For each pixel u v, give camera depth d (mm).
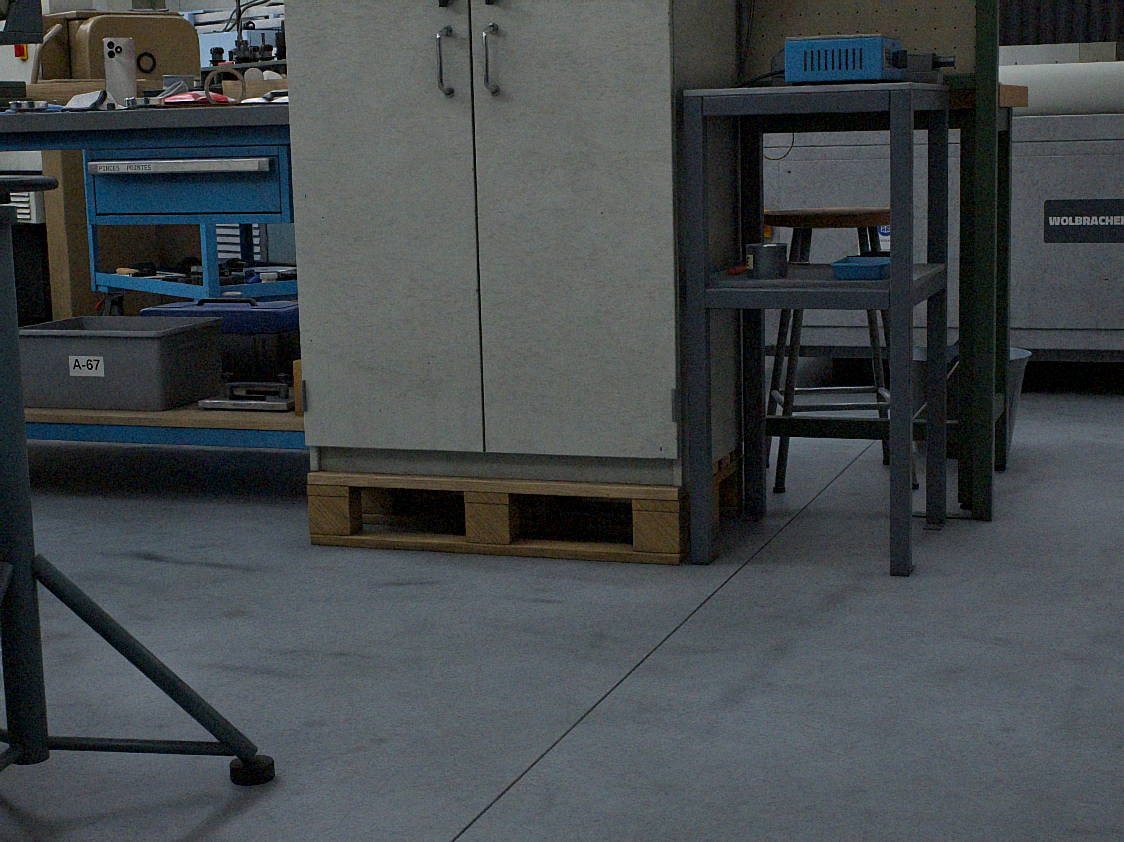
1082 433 4681
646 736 2474
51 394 4216
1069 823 2132
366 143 3487
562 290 3401
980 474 3705
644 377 3374
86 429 4115
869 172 5317
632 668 2783
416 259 3490
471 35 3394
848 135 5327
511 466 3528
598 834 2138
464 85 3402
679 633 2964
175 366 4168
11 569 2235
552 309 3414
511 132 3386
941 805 2198
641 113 3297
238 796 2293
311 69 3501
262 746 2477
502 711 2596
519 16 3346
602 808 2219
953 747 2397
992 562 3372
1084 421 4862
